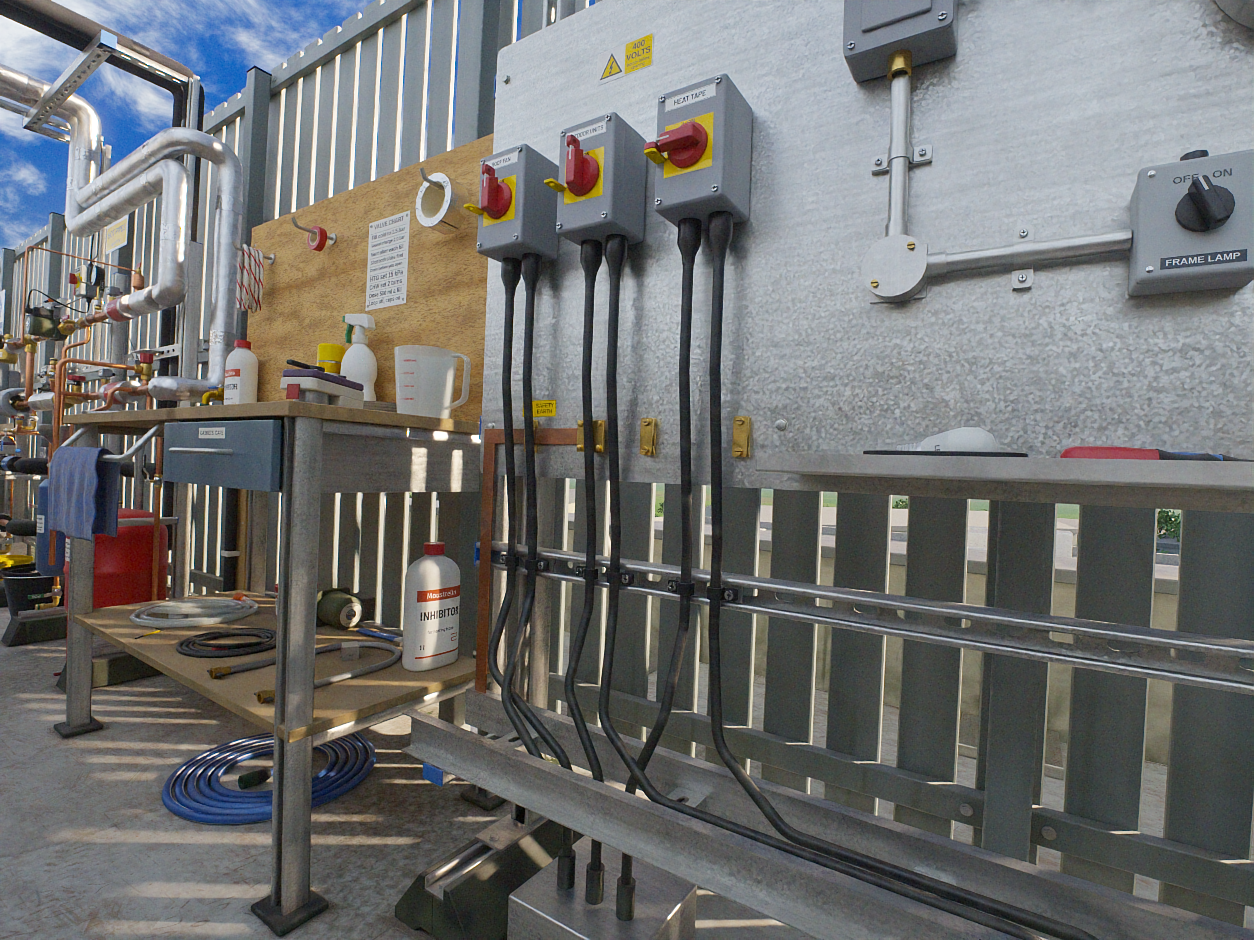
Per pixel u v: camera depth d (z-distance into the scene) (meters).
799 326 0.742
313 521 0.931
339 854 1.080
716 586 0.785
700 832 0.646
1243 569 0.794
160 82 2.160
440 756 0.901
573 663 0.871
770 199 0.766
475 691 1.024
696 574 0.817
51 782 1.256
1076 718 0.892
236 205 1.988
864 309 0.700
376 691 1.082
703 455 0.811
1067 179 0.595
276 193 2.230
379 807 1.236
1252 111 0.519
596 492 1.388
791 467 0.605
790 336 0.748
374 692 1.077
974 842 0.961
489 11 1.520
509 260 0.952
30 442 4.012
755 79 0.779
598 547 1.382
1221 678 0.532
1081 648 0.615
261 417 0.962
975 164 0.640
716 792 0.776
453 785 1.336
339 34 1.966
